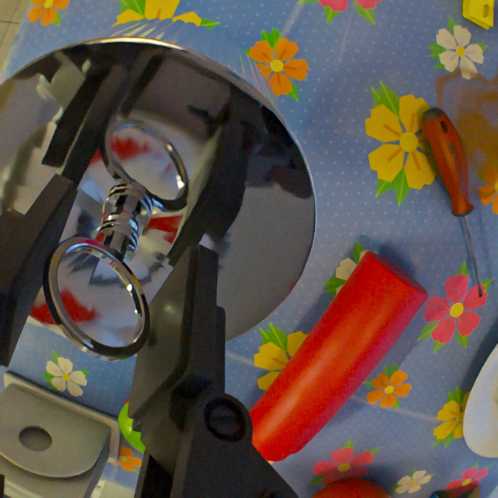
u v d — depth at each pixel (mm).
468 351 288
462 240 262
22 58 234
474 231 259
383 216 260
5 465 226
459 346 287
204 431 62
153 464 72
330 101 240
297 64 234
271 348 291
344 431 314
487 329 282
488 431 303
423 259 267
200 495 51
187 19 227
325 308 280
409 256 267
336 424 312
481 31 215
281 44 230
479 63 223
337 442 318
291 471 331
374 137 245
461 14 213
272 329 287
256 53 233
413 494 346
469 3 199
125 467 342
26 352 306
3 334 62
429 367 293
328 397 241
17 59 234
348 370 235
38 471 231
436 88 232
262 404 269
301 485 338
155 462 72
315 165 252
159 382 72
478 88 229
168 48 75
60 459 253
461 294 274
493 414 303
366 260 238
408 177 251
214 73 80
